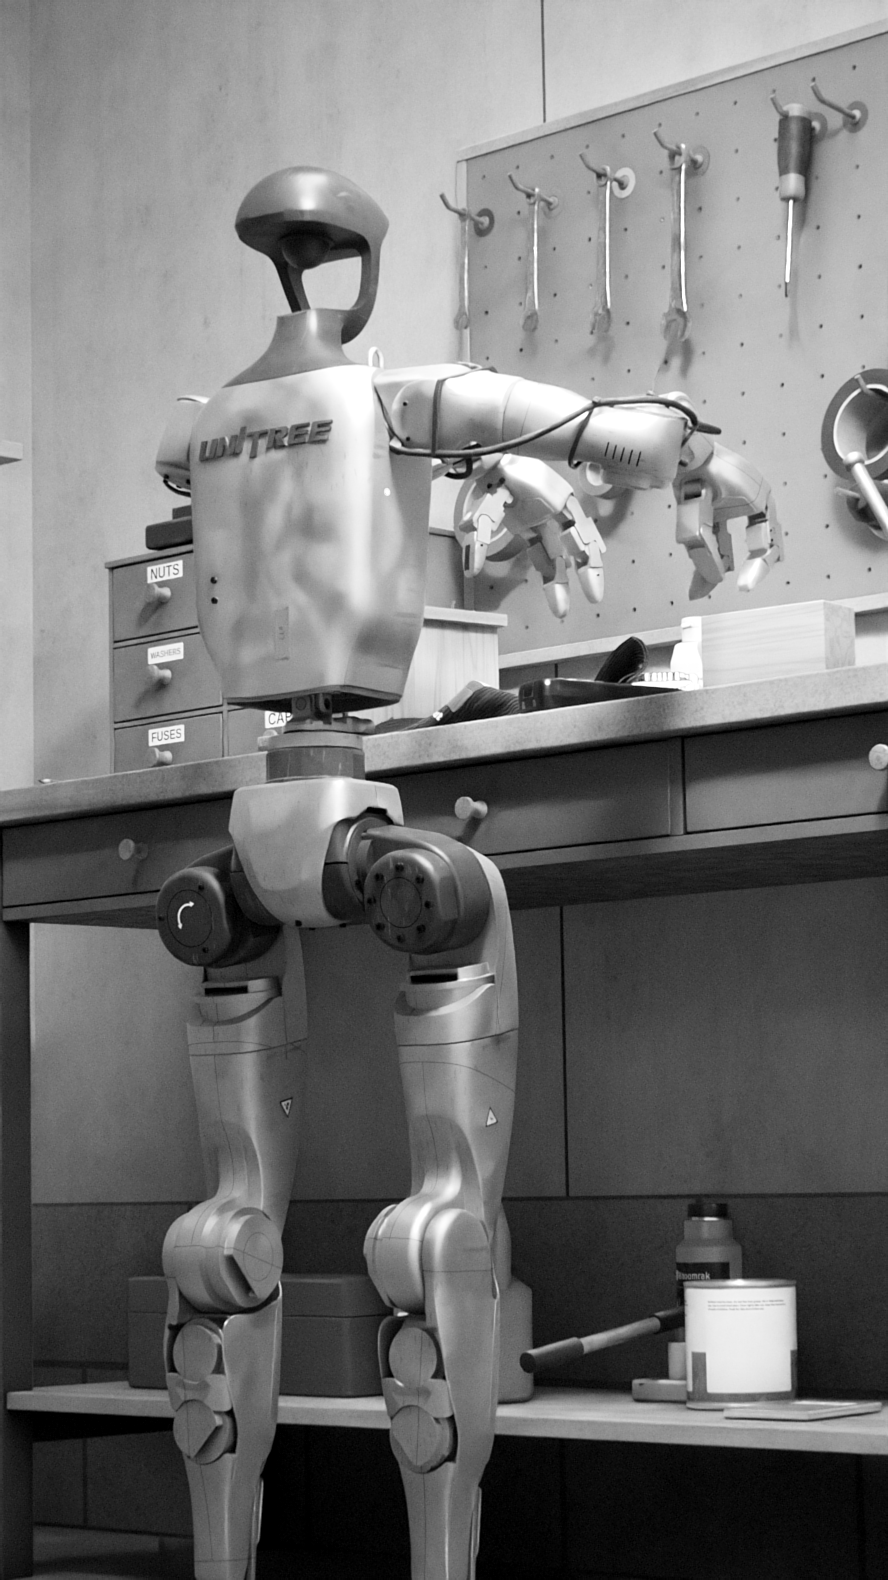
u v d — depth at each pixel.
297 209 3.020
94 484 4.352
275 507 2.999
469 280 3.874
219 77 4.231
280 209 3.025
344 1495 3.921
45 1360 4.305
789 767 3.015
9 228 4.448
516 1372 3.382
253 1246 3.031
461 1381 2.887
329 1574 3.701
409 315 3.973
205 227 4.233
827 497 3.498
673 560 3.637
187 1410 3.027
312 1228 3.984
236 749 3.823
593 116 3.754
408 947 2.931
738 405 3.587
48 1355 4.301
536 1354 3.198
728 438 3.594
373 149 4.032
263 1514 3.978
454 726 3.265
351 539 2.961
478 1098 2.941
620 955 3.687
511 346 3.822
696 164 3.644
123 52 4.364
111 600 3.991
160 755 3.885
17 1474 3.723
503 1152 2.971
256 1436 3.038
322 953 4.009
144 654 3.942
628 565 3.681
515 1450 3.741
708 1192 3.582
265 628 3.004
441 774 3.312
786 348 3.547
